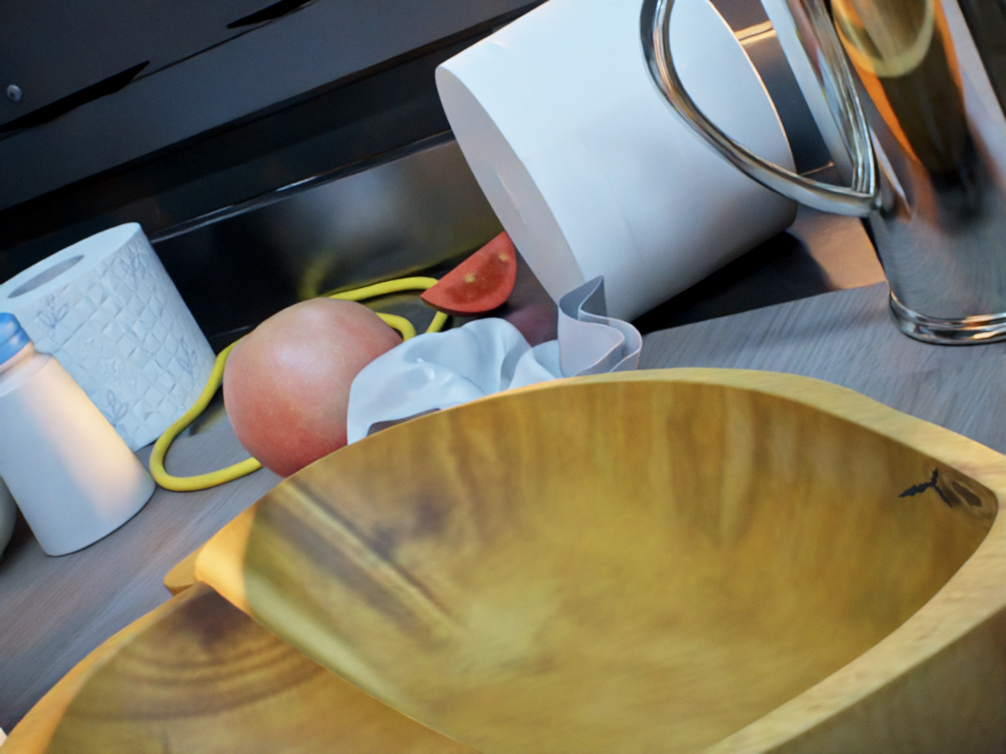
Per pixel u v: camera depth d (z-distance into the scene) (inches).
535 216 26.58
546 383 20.17
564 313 24.41
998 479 13.40
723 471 18.02
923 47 19.59
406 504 21.13
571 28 25.93
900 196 20.91
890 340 22.64
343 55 35.19
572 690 17.93
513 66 25.77
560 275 27.49
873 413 15.50
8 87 40.19
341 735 18.26
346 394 25.60
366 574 20.89
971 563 12.54
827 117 21.19
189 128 38.40
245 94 37.04
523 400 20.14
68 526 30.78
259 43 36.05
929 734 12.19
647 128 25.19
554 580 19.59
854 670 12.09
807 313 24.69
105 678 18.84
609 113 25.15
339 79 37.54
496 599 19.88
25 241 44.43
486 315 31.93
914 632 12.14
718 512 18.12
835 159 21.83
